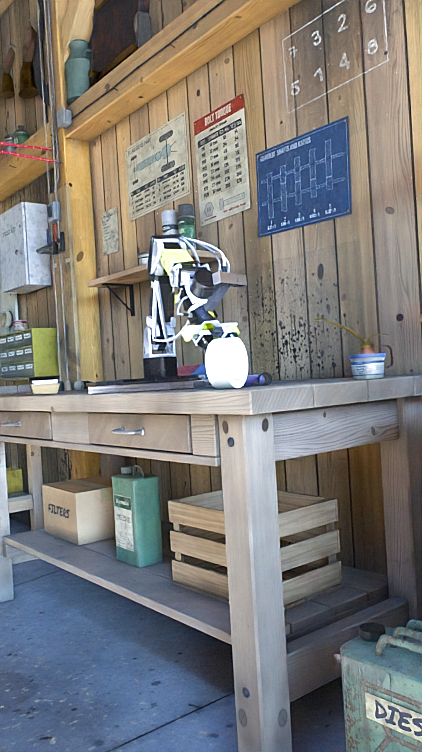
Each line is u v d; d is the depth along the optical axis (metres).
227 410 1.327
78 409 1.851
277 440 1.453
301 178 2.130
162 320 1.743
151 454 1.633
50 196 3.250
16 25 3.862
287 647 1.491
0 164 3.811
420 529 1.753
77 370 3.122
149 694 1.817
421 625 1.177
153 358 1.811
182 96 2.620
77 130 3.067
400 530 1.754
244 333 2.400
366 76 1.914
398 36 1.822
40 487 3.530
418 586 1.739
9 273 3.750
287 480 2.262
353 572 1.927
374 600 1.769
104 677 1.937
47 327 3.736
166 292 1.778
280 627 1.412
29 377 3.736
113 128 3.054
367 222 1.938
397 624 1.708
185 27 2.360
